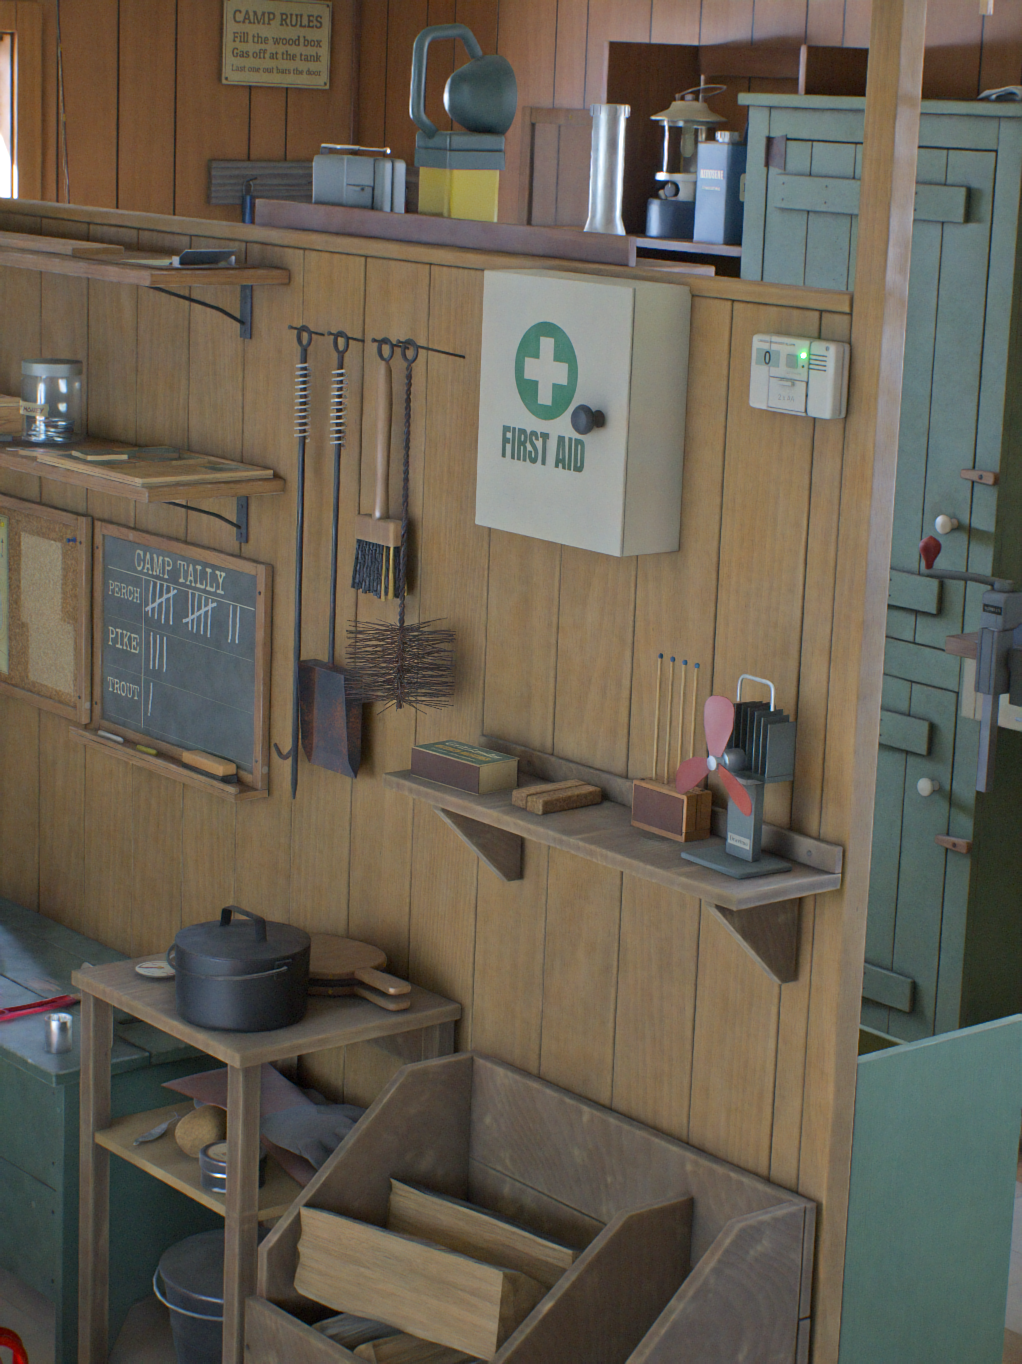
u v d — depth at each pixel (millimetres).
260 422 3885
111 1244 3919
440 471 3587
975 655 4713
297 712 3830
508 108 3644
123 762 4254
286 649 3892
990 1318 3433
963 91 5335
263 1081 3845
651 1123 3401
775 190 5124
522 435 3312
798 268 5116
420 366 3598
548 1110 3510
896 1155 3265
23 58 6190
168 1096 3934
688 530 3245
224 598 3978
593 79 6129
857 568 3045
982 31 5285
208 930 3576
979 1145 3358
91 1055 3734
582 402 3224
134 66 6385
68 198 6260
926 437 4920
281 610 3892
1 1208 3999
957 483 4876
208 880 4105
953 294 4840
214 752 4039
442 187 3643
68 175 6256
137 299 4096
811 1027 3172
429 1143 3598
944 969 5016
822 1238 3195
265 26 6569
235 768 3978
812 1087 3180
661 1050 3374
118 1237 3924
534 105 6287
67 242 3988
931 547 4686
